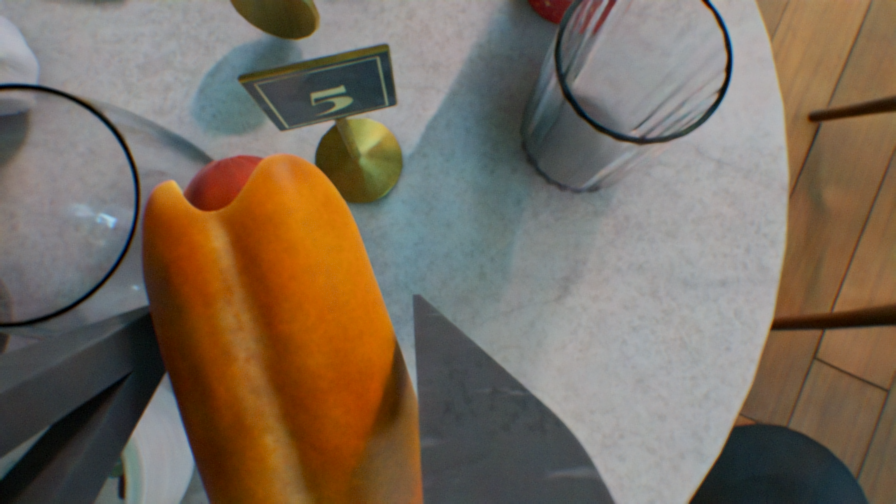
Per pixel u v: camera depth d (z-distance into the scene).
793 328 0.940
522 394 0.076
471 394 0.077
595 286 0.296
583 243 0.298
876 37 1.117
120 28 0.298
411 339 0.289
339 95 0.206
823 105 1.100
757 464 0.999
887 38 1.118
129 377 0.108
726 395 0.293
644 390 0.292
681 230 0.301
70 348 0.096
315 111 0.215
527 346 0.291
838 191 1.083
